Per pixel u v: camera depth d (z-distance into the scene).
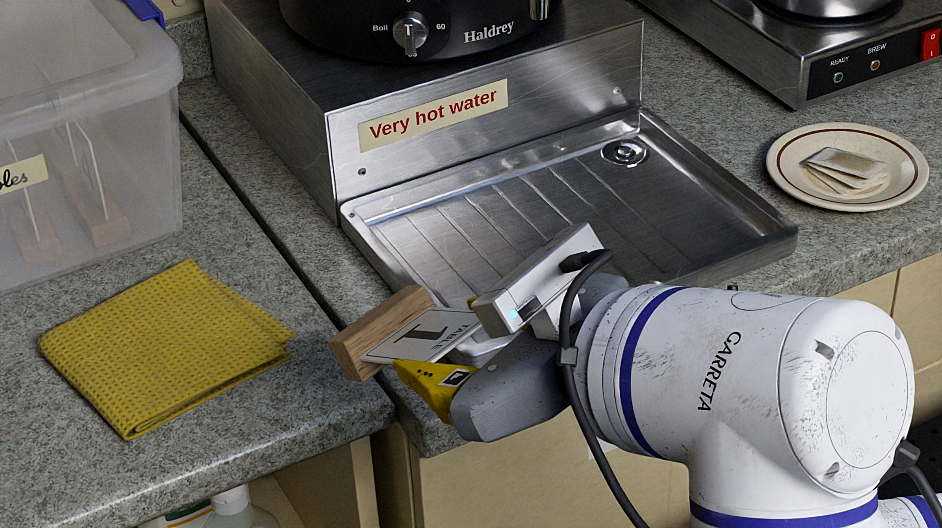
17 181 1.228
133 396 1.162
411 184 1.360
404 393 1.171
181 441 1.138
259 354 1.197
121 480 1.107
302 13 1.349
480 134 1.380
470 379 0.908
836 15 1.466
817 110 1.484
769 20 1.487
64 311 1.273
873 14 1.480
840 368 0.742
